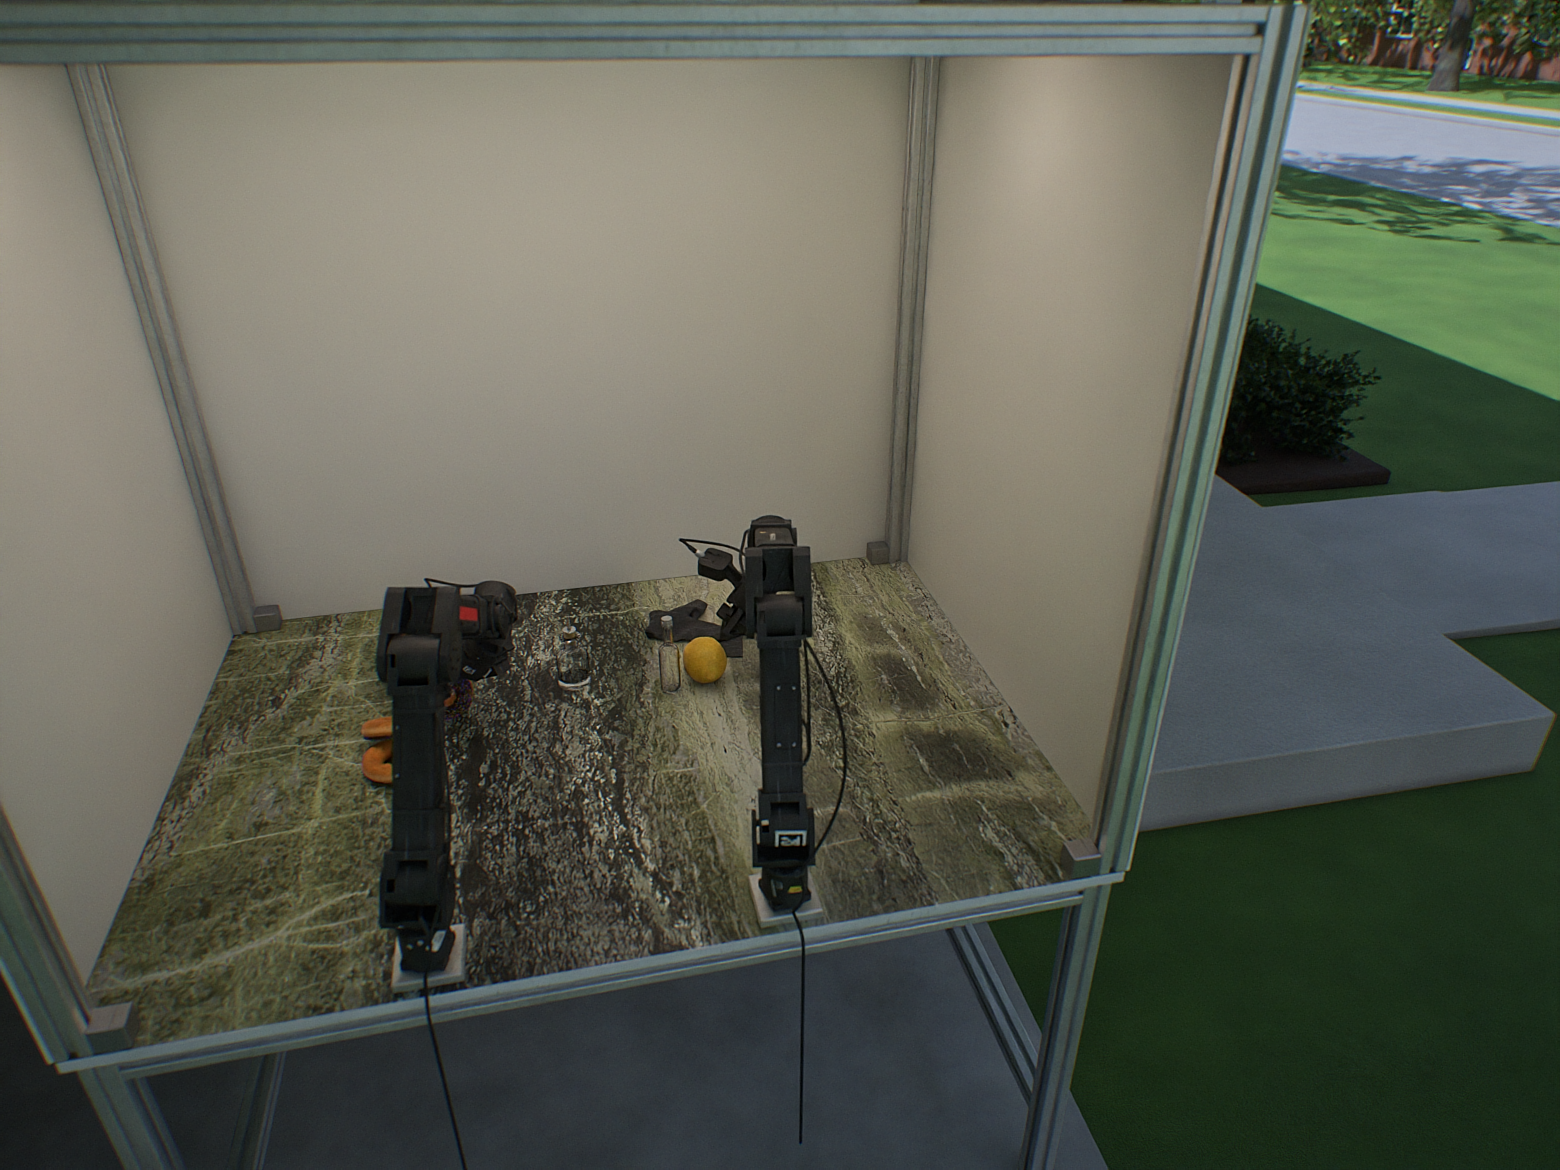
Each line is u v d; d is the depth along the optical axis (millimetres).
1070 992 1573
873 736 1716
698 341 1956
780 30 869
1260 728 3043
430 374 1873
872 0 1714
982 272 1706
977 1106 1968
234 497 1897
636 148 1776
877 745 1696
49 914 1137
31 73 1403
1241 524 4212
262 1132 1686
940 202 1848
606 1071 2029
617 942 1343
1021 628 1708
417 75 1653
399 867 1254
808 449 2111
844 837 1511
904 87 1828
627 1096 1983
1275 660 3353
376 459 1923
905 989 2198
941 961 2262
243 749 1681
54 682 1285
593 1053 2063
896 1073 2027
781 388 2037
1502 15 29486
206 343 1766
